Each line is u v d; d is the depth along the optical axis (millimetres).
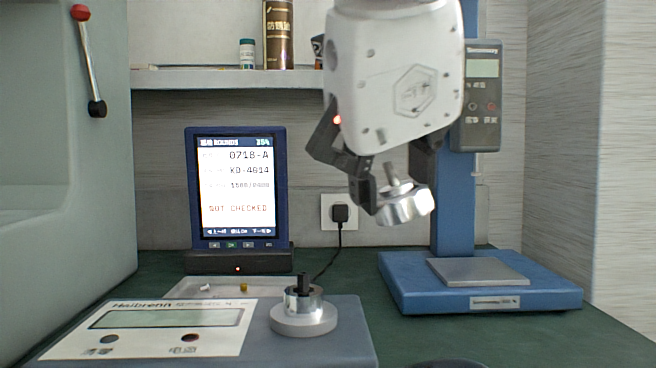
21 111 583
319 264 848
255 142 772
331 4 961
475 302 582
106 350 373
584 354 486
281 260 787
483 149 630
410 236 981
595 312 602
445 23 282
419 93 300
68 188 589
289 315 415
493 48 618
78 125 598
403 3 261
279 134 772
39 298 507
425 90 300
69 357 361
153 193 950
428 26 275
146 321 432
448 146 731
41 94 582
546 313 601
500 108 625
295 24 962
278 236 810
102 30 667
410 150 380
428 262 701
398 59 276
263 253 787
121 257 726
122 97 737
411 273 663
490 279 607
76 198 591
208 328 416
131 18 946
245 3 954
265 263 787
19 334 472
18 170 589
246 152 775
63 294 556
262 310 461
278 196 795
